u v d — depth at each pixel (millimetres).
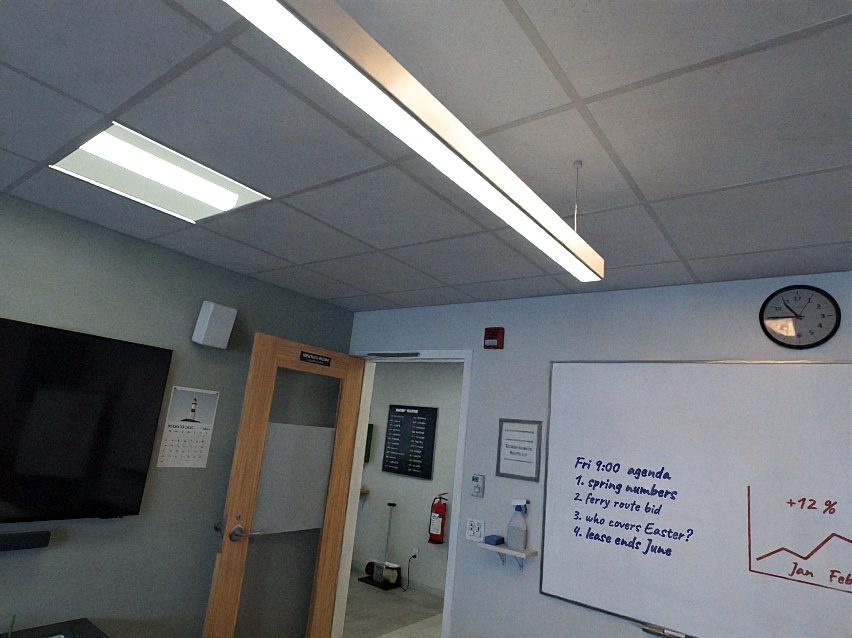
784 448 2105
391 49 1147
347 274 2925
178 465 2778
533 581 2615
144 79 1345
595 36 1051
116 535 2520
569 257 1386
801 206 1644
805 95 1155
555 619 2508
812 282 2189
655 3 960
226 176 1853
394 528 5738
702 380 2345
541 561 2595
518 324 3011
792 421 2110
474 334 3184
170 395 2763
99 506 2398
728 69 1102
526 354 2934
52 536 2312
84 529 2413
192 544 2818
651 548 2314
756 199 1630
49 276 2353
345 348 3805
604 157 1484
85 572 2407
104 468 2422
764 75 1109
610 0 963
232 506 2799
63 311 2389
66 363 2321
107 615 2471
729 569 2124
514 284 2785
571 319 2816
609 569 2400
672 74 1132
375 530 5893
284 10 644
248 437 2899
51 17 1157
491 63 1158
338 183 1821
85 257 2473
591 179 1613
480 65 1168
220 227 2383
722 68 1101
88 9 1122
